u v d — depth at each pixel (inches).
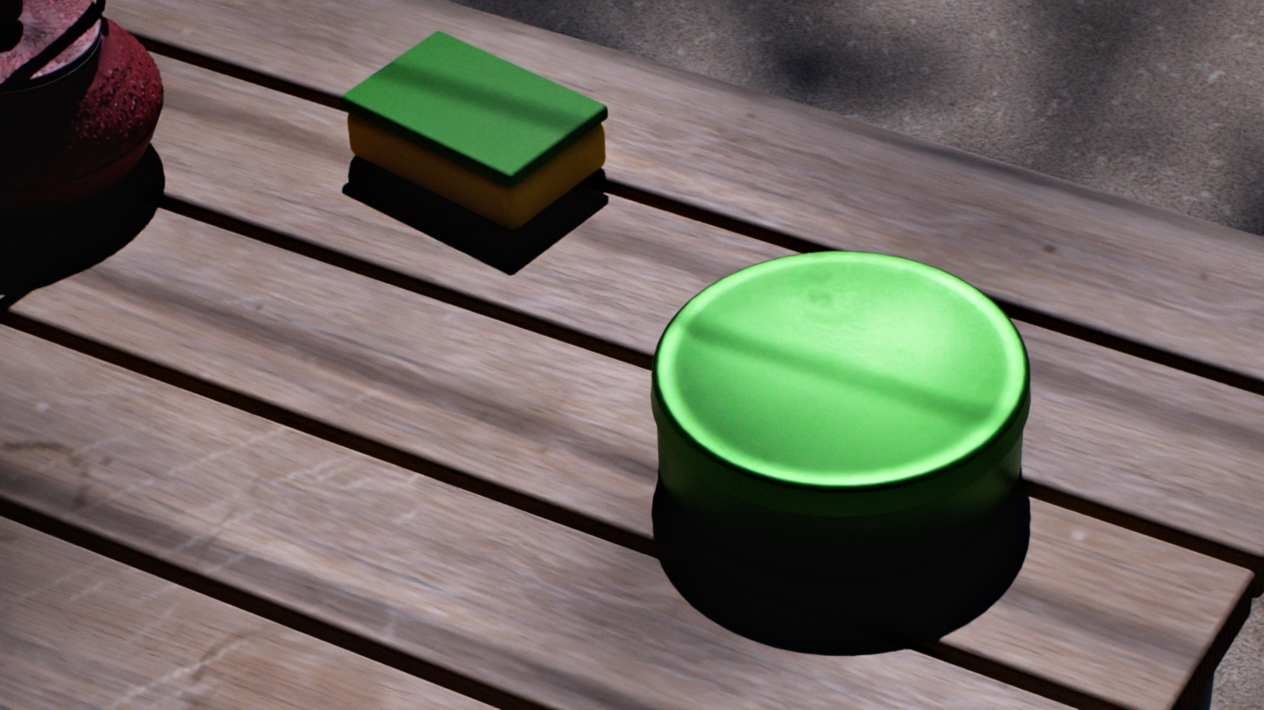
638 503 46.72
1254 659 85.01
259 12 56.40
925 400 45.39
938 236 50.92
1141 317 49.24
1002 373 45.66
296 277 50.93
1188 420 47.47
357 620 45.23
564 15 108.35
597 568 45.77
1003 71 104.83
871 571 45.19
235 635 45.12
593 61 54.85
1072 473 46.75
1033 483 46.71
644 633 44.77
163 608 45.59
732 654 44.39
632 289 50.31
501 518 46.62
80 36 51.48
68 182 51.28
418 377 49.01
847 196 51.78
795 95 104.40
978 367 45.85
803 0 108.33
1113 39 105.85
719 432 45.08
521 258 51.01
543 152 50.99
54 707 44.26
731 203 51.79
